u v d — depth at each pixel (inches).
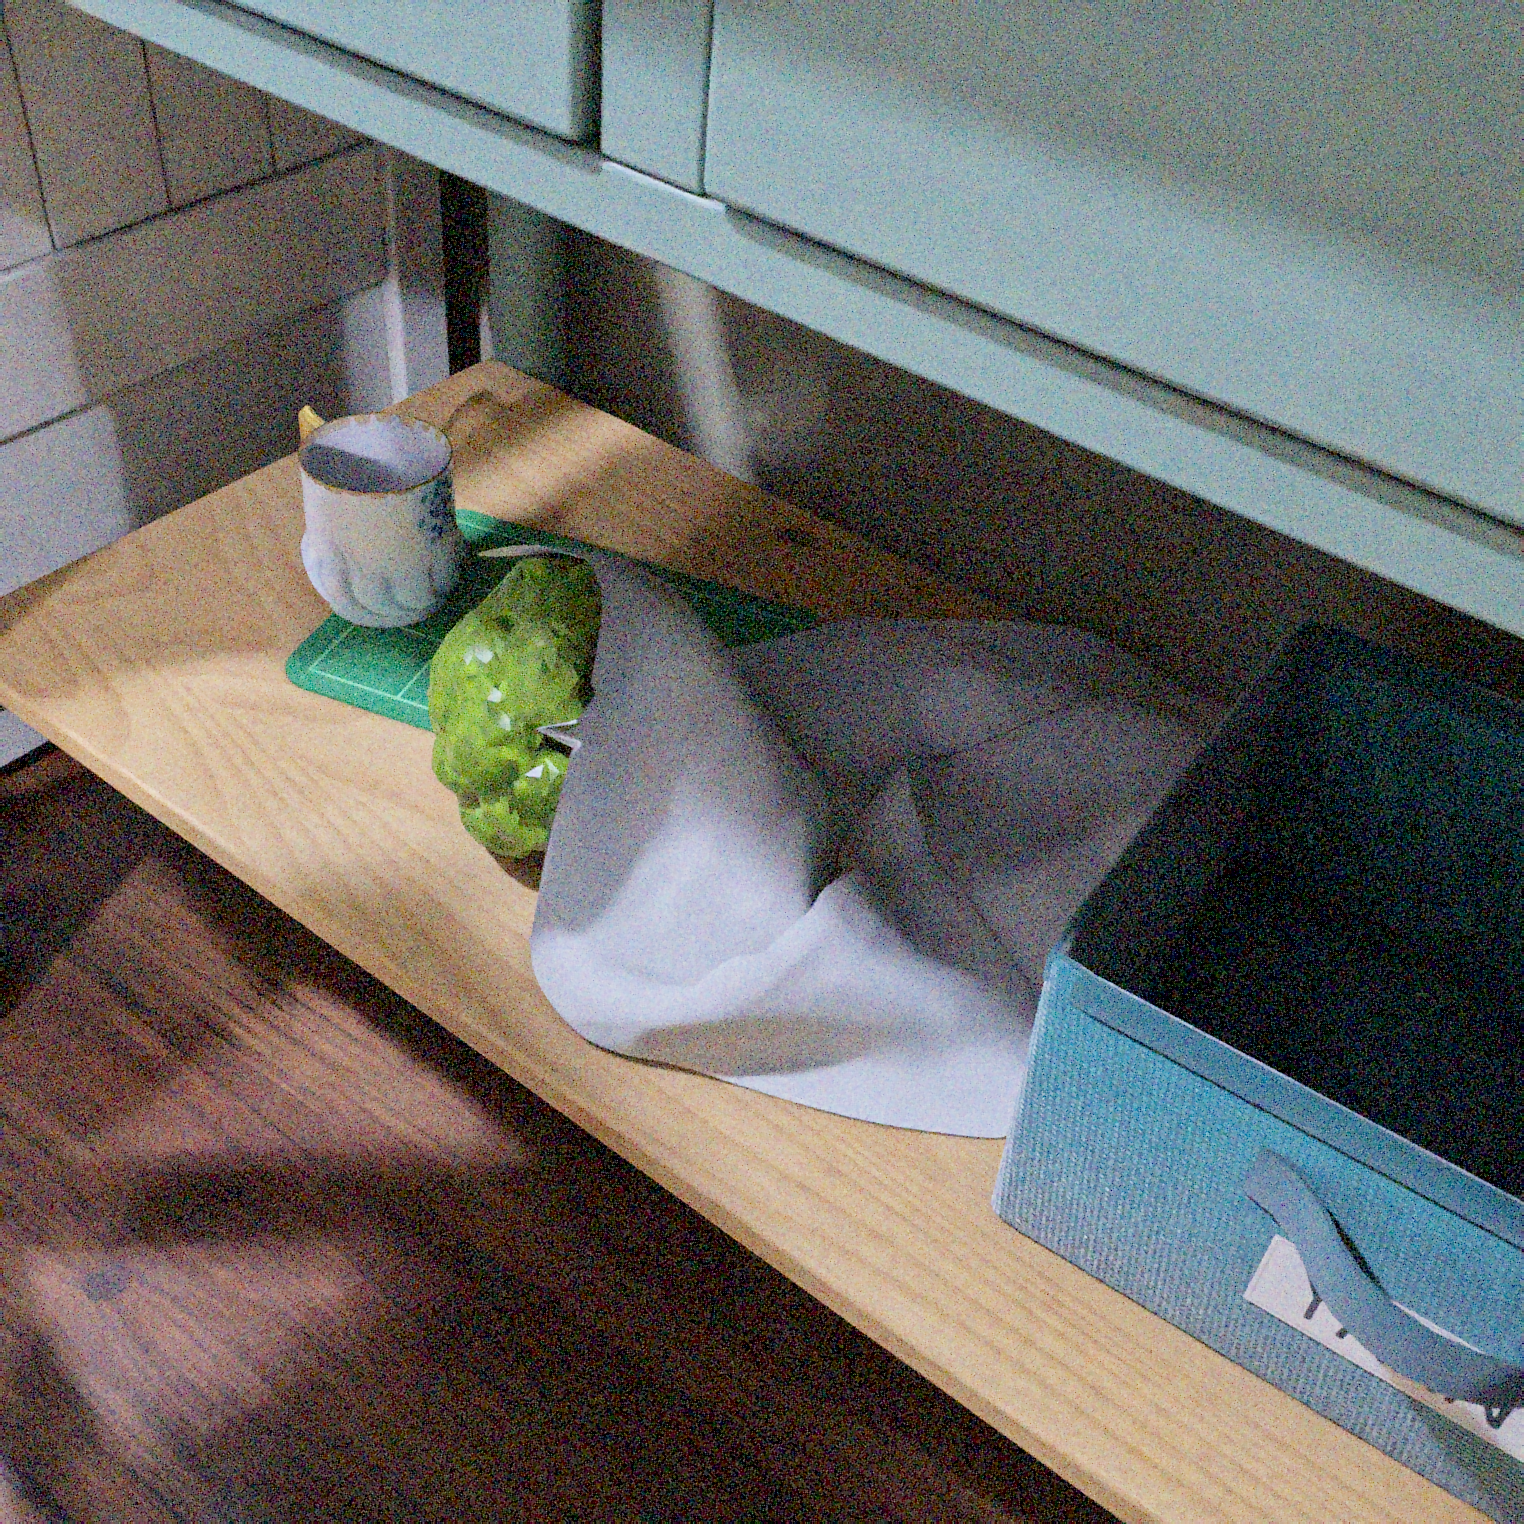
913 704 32.02
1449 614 33.73
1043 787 31.89
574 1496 29.97
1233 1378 23.42
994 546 40.09
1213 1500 22.10
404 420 33.88
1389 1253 20.42
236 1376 31.11
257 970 38.30
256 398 41.95
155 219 37.09
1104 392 11.66
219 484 42.28
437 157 14.60
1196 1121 21.13
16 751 40.96
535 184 14.03
